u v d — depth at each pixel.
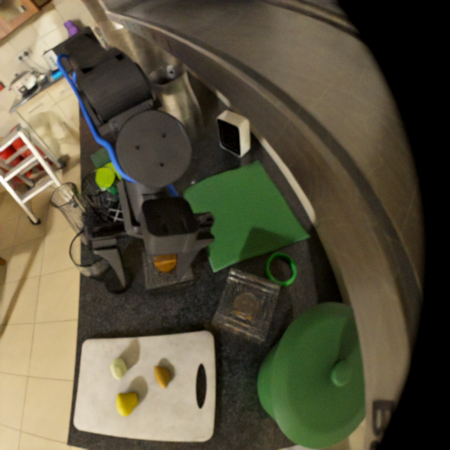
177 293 0.418
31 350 1.620
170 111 0.492
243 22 0.080
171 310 0.411
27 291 1.932
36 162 2.307
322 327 0.125
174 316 0.402
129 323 0.458
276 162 0.343
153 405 0.336
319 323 0.130
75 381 0.468
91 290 0.559
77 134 2.174
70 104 1.895
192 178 0.502
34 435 1.250
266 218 0.334
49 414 1.275
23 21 1.403
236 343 0.298
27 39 1.746
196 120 0.482
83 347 0.488
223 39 0.089
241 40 0.077
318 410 0.089
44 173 2.671
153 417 0.324
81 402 0.424
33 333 1.686
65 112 1.976
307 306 0.223
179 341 0.364
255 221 0.350
